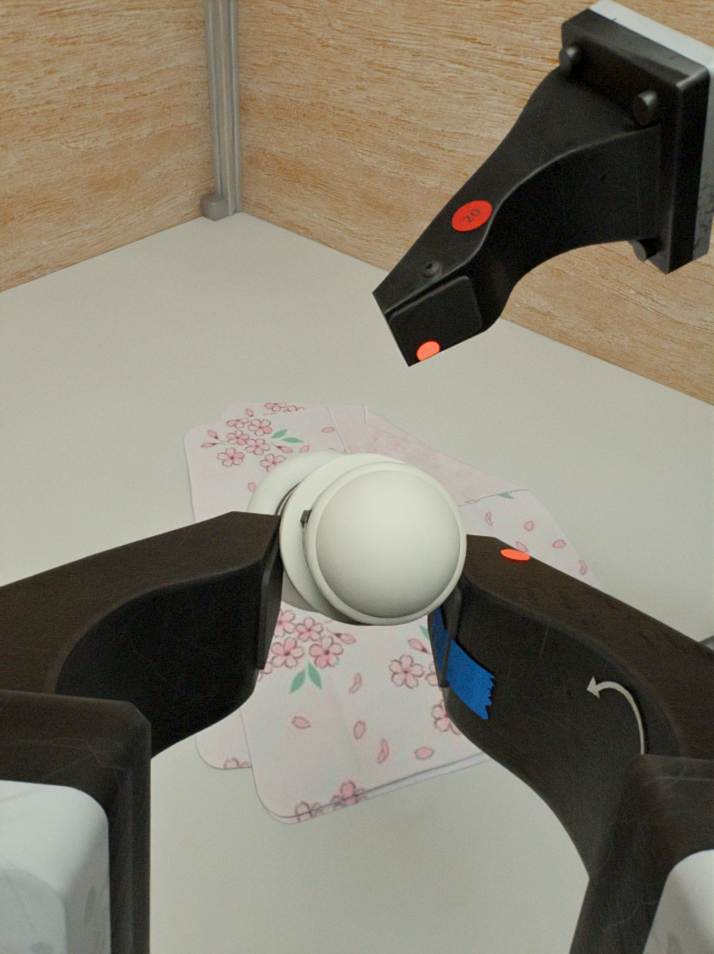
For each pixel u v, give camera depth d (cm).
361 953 29.9
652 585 48.4
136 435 54.7
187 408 58.1
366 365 66.3
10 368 59.8
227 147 83.8
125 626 6.4
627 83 12.1
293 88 76.2
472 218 12.8
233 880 31.5
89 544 45.7
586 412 64.2
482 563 8.6
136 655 6.6
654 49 11.6
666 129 11.7
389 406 61.5
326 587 6.7
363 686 39.2
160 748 7.3
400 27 65.0
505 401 64.1
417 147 71.1
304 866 32.3
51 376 59.5
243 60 78.2
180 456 53.4
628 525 52.9
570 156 12.6
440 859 33.2
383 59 67.9
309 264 82.1
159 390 59.7
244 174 88.3
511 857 33.6
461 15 61.0
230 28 75.5
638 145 12.2
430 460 54.6
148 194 80.1
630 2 53.0
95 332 65.6
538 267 70.6
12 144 63.1
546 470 56.9
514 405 63.8
